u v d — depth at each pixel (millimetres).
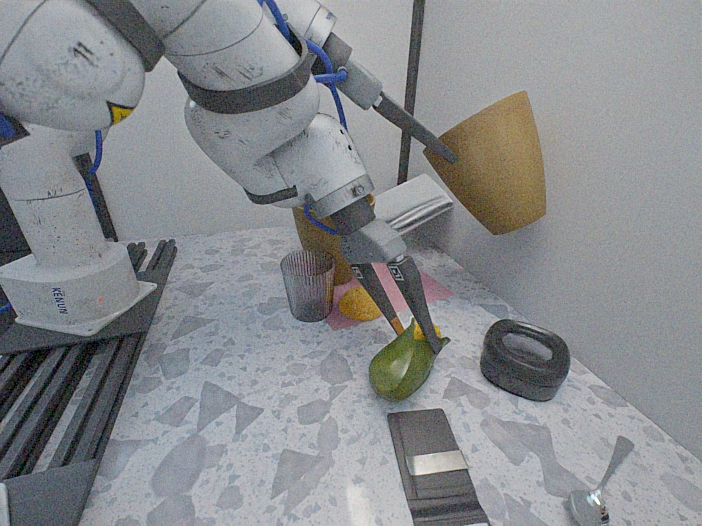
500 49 529
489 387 417
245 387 413
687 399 342
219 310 551
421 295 375
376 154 860
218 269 673
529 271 524
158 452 339
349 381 423
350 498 303
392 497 305
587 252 428
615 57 370
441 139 432
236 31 226
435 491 306
